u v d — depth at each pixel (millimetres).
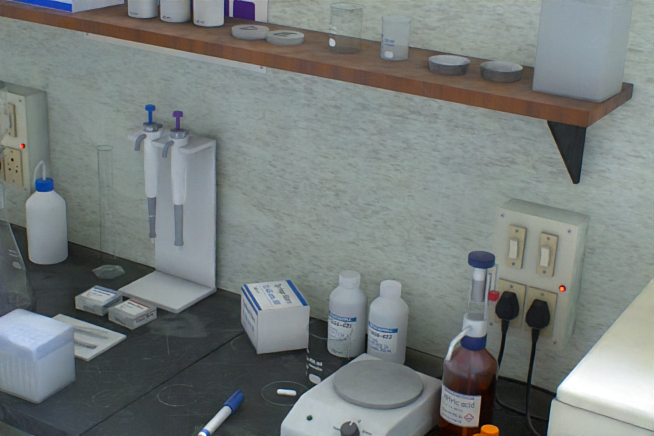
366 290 1943
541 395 1790
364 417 1563
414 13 1739
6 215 2389
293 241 1997
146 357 1854
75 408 1696
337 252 1953
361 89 1830
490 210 1769
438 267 1852
